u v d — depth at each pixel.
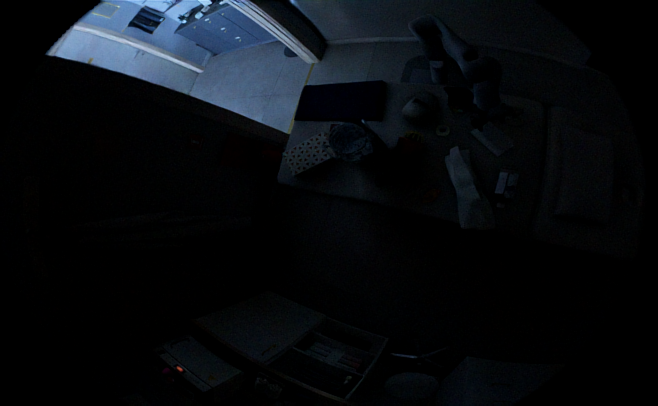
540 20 0.604
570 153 0.555
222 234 1.347
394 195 0.927
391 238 1.526
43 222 0.558
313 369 1.041
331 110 1.044
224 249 1.609
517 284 1.114
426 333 1.344
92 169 0.740
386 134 0.946
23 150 0.417
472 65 0.413
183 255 1.303
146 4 1.370
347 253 1.659
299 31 1.463
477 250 1.268
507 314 1.106
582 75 0.825
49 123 0.494
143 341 1.048
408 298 1.437
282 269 1.904
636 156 0.381
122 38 1.506
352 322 1.601
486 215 0.718
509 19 0.770
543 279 1.029
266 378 0.874
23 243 0.455
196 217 1.270
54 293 0.573
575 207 0.541
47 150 0.526
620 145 0.441
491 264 1.216
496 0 0.640
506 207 0.725
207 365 0.874
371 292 1.558
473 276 1.261
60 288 0.612
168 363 0.782
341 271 1.671
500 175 0.701
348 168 1.017
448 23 1.091
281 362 1.094
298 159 1.057
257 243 1.926
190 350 0.957
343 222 1.686
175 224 1.075
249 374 0.933
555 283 0.978
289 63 2.000
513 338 1.038
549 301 0.972
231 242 1.655
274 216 1.960
